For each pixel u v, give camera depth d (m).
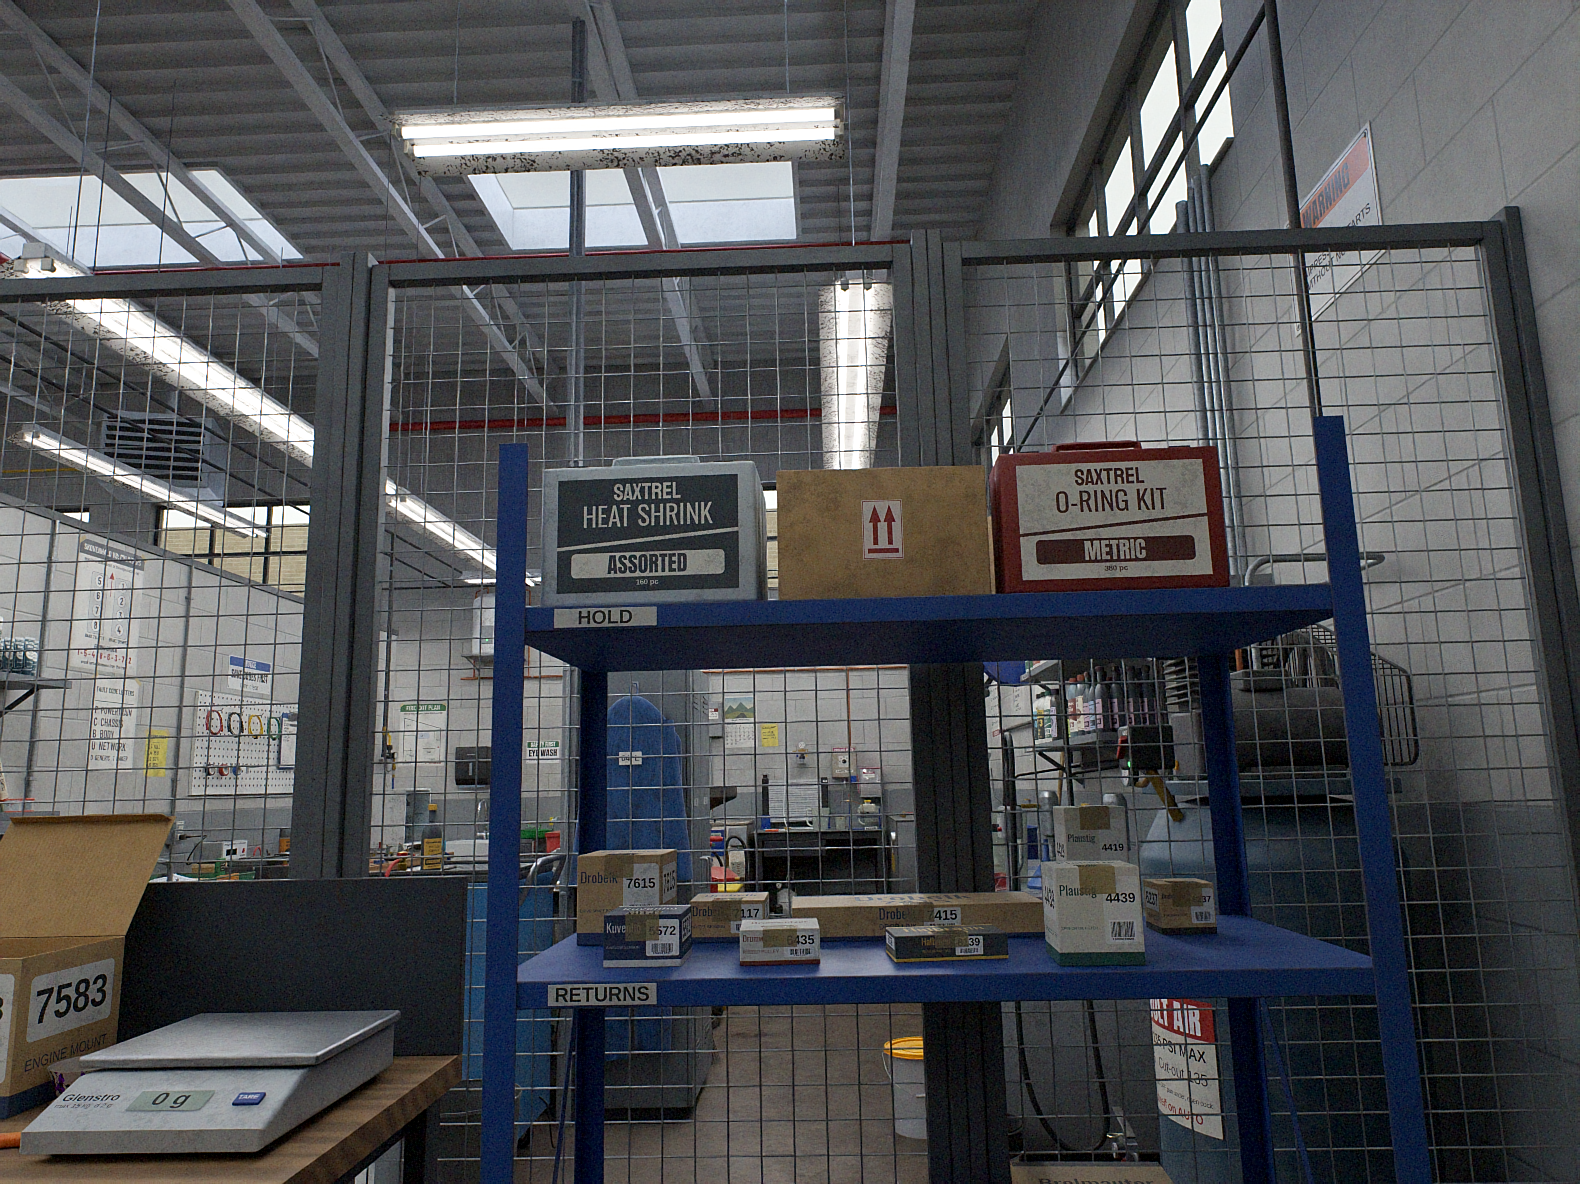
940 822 1.597
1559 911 1.683
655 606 1.202
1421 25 1.995
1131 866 1.164
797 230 7.503
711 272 1.791
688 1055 4.022
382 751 7.238
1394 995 1.100
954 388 1.723
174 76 5.809
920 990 1.121
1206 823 2.029
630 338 9.337
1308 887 1.894
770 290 8.490
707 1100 4.273
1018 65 5.878
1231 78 2.908
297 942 1.572
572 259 1.787
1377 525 2.205
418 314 8.772
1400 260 2.089
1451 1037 1.990
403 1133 1.463
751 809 9.139
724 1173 3.466
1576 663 1.603
